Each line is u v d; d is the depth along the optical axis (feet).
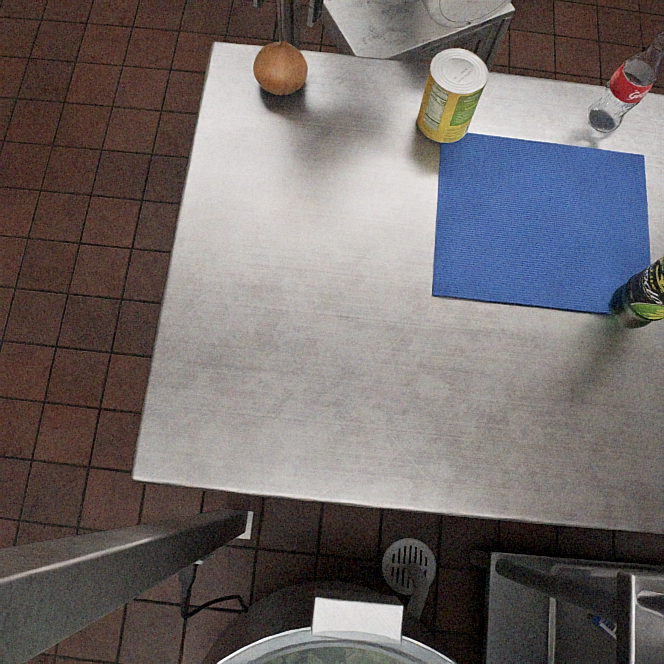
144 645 4.849
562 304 2.597
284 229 2.656
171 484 2.361
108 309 5.584
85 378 5.408
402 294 2.597
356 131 2.799
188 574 3.149
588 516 2.380
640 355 2.564
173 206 5.879
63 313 5.565
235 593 4.984
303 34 6.467
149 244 5.766
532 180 2.751
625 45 6.611
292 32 4.375
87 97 6.172
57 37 6.359
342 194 2.711
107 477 5.190
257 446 2.407
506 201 2.717
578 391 2.513
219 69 2.863
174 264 2.595
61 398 5.353
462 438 2.445
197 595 4.967
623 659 2.294
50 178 5.914
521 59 6.490
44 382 5.385
